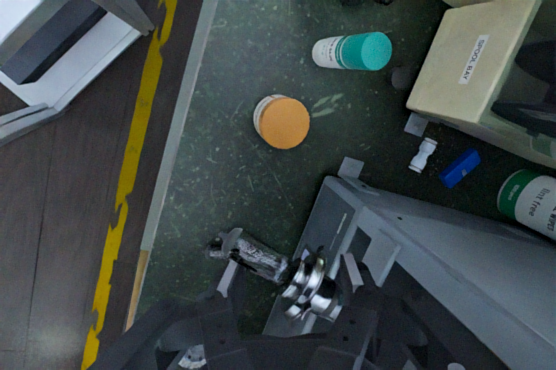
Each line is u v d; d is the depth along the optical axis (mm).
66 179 1035
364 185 380
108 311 1248
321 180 408
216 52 320
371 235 289
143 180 1109
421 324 115
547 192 451
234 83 335
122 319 1279
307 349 106
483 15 311
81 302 1201
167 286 397
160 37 972
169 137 931
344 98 378
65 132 986
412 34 374
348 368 86
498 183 508
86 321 1235
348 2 326
